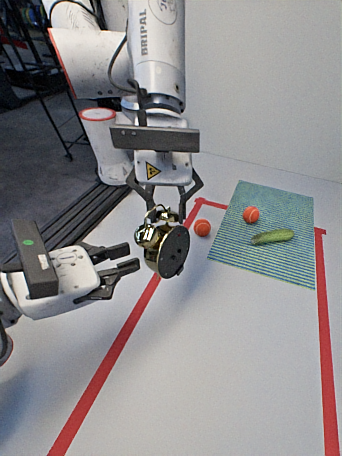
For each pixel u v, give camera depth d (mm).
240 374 448
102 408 394
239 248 672
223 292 569
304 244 707
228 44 725
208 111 912
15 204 1741
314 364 472
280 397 427
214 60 770
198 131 257
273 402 421
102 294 290
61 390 406
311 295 585
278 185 928
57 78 3502
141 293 548
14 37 5882
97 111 631
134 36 253
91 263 306
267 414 408
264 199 851
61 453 352
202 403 411
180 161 318
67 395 402
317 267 650
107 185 763
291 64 716
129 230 686
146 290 554
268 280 605
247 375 448
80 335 471
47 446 356
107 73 313
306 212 818
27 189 1874
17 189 1863
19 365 426
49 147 2364
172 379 432
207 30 713
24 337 460
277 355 478
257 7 640
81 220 642
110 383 419
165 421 389
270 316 536
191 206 789
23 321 481
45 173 2047
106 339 471
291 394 432
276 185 927
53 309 266
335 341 509
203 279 590
